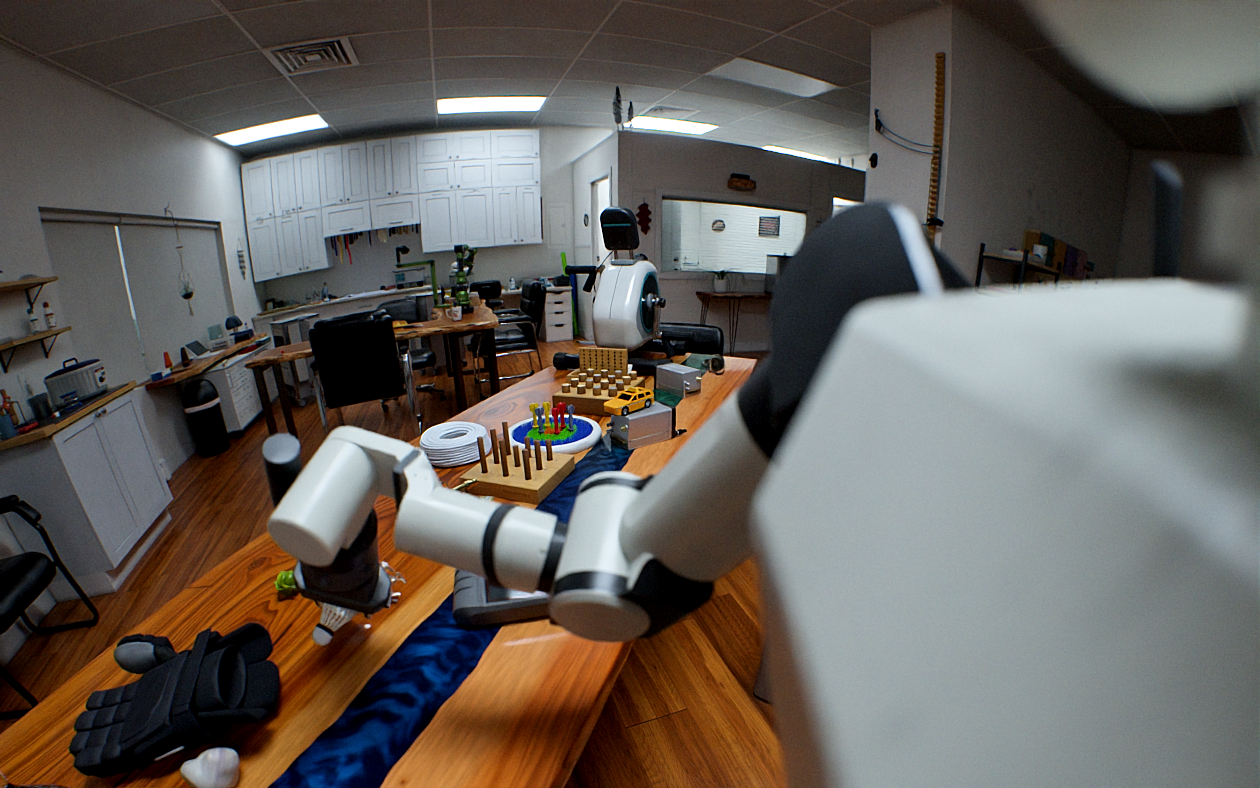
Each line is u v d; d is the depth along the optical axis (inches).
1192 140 78.95
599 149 181.83
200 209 122.50
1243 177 74.22
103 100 60.67
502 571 15.17
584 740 20.35
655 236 185.74
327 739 17.70
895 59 85.46
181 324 122.03
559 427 48.64
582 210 220.19
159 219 101.39
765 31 99.16
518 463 39.10
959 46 71.11
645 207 178.13
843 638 2.76
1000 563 1.99
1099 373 2.12
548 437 46.95
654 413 45.33
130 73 58.67
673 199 182.16
